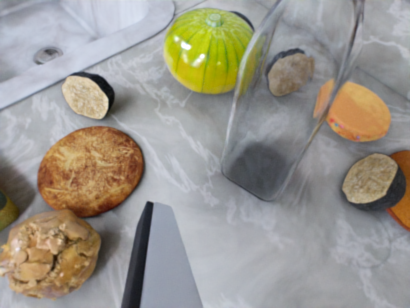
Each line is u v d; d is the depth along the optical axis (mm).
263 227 282
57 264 210
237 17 330
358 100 341
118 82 369
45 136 323
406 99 377
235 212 289
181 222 281
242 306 247
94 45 396
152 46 406
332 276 262
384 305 252
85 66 375
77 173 291
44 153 312
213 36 304
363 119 324
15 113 337
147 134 331
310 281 259
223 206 291
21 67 567
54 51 591
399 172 269
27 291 212
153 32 415
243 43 312
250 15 453
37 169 302
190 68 309
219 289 252
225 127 341
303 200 299
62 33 622
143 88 366
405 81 366
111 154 304
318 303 250
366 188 278
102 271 255
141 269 64
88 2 590
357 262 270
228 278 257
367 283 261
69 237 220
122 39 404
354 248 276
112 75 375
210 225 281
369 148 335
